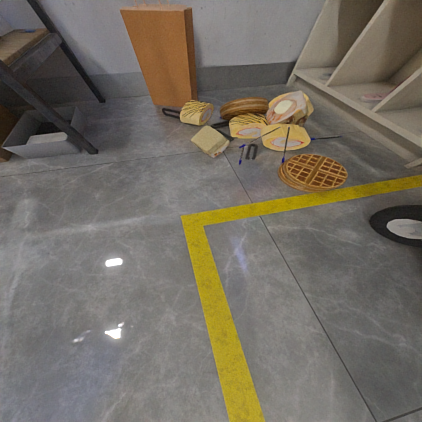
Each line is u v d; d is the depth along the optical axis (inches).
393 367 8.52
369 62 20.70
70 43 19.91
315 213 14.03
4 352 8.87
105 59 22.06
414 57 21.02
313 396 7.94
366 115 19.43
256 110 18.31
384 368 8.50
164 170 17.12
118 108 25.08
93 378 8.30
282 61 26.75
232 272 11.25
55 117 13.57
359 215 13.91
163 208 14.34
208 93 28.24
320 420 7.51
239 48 23.82
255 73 27.72
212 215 13.89
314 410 7.68
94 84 24.65
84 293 10.51
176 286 10.75
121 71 23.76
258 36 22.87
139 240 12.61
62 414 7.62
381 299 10.31
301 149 19.17
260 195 15.18
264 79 29.06
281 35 23.27
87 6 17.43
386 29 17.42
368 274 11.17
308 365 8.57
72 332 9.36
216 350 8.90
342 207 14.39
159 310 9.98
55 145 16.96
